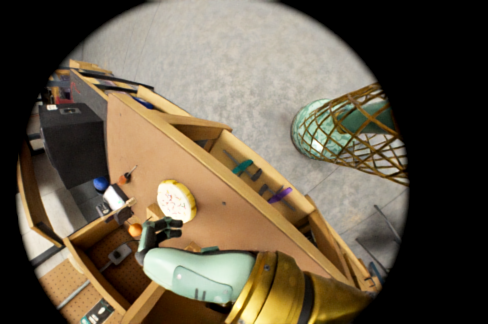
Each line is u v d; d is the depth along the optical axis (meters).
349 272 0.289
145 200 0.288
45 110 0.206
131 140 0.212
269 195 0.754
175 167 0.186
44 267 0.238
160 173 0.211
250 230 0.174
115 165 0.298
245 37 0.517
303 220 0.726
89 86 0.305
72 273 0.300
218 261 0.065
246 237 0.184
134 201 0.315
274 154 0.833
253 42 0.518
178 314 0.291
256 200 0.172
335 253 0.353
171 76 0.872
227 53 0.621
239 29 0.496
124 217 0.364
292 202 0.697
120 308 0.247
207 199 0.185
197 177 0.175
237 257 0.065
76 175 0.356
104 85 0.652
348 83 0.390
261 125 0.784
